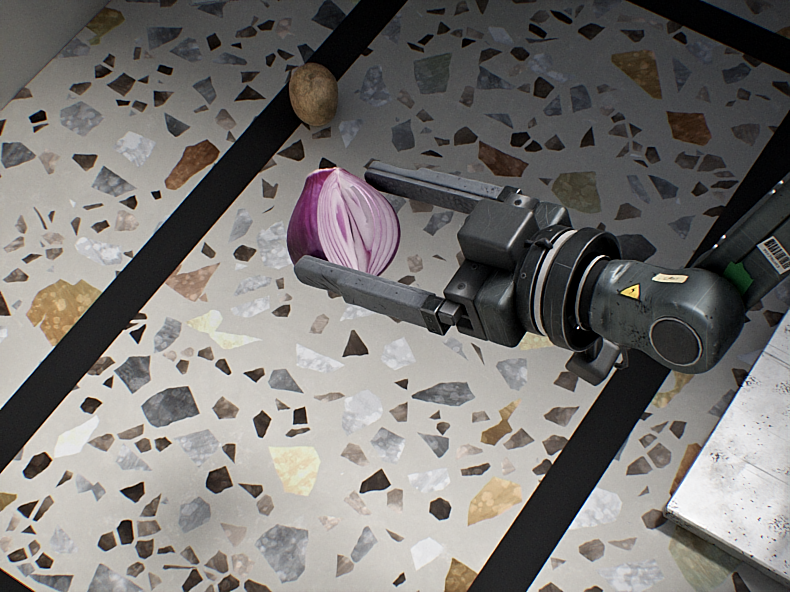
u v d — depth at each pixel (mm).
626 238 1196
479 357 1144
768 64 1285
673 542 1064
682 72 1282
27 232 1210
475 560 1060
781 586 1046
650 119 1257
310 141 1251
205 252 1197
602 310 841
